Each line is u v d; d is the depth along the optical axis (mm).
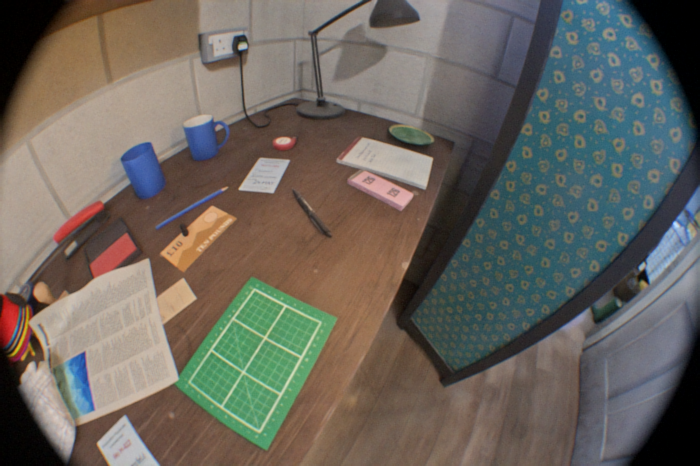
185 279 303
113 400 160
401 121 828
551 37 249
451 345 850
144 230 354
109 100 308
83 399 139
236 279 316
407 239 399
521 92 364
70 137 255
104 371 179
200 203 411
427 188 509
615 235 279
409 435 805
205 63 490
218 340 251
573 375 924
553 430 714
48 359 144
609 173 264
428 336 978
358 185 476
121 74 303
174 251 333
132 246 310
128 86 335
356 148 586
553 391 879
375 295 322
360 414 871
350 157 551
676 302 377
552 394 868
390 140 660
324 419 208
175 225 371
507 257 544
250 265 335
